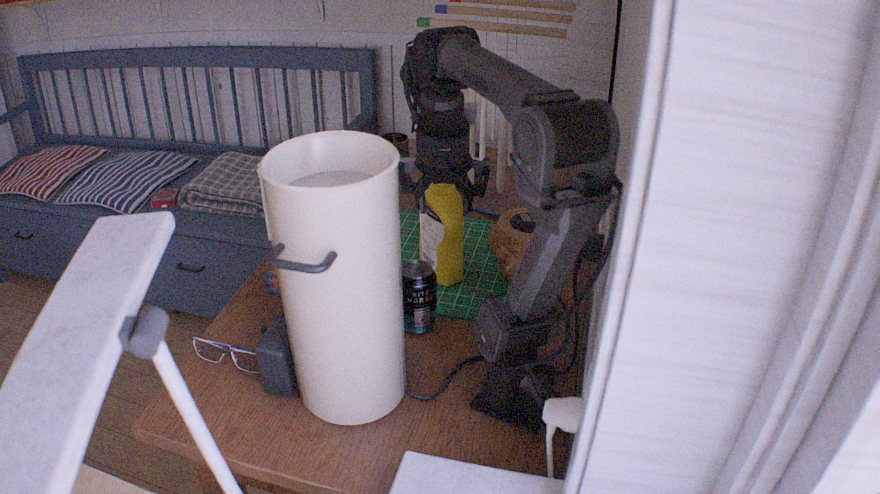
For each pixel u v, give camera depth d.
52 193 2.188
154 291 2.201
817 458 0.370
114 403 1.959
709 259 0.399
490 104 1.536
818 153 0.339
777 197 0.362
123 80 2.414
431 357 0.914
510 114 0.613
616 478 0.538
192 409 0.463
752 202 0.369
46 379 0.361
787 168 0.350
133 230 0.515
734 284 0.404
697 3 0.314
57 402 0.345
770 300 0.402
